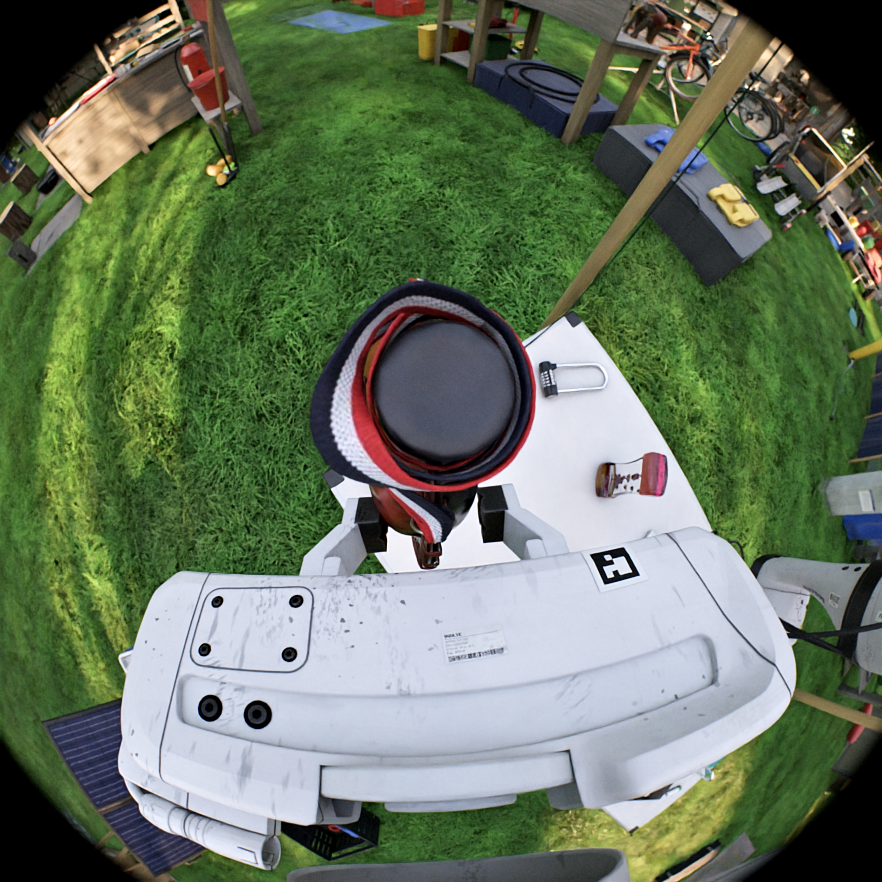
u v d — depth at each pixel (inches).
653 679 2.54
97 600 40.89
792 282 62.91
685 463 52.13
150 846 18.86
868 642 3.62
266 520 45.80
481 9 40.05
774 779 40.05
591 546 22.06
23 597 37.79
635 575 3.49
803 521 52.49
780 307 60.61
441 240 53.30
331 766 2.04
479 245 55.17
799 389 56.61
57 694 34.45
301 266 50.98
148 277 51.36
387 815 38.92
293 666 2.92
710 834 37.19
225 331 49.38
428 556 4.79
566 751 2.11
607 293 54.86
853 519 50.11
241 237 52.13
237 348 48.73
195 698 2.52
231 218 53.74
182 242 51.04
